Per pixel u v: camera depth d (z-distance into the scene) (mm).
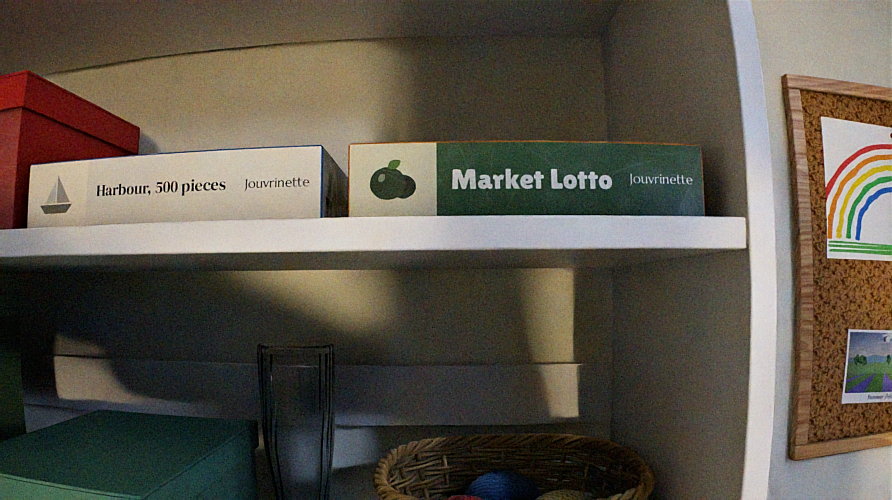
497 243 403
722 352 443
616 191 428
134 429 640
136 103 827
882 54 815
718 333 452
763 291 395
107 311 820
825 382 791
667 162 427
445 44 823
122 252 406
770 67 816
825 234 797
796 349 799
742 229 401
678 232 401
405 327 814
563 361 810
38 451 507
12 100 443
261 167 434
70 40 708
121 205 433
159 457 536
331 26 761
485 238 403
